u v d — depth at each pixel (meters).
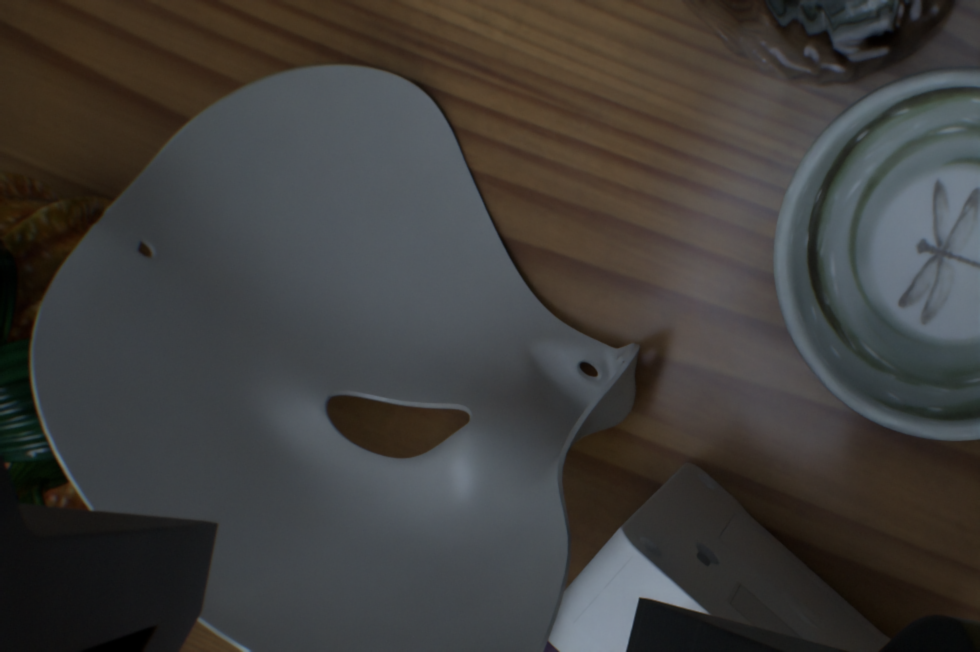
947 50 0.363
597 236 0.388
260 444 0.339
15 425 0.307
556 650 0.399
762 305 0.384
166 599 0.129
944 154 0.359
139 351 0.322
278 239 0.363
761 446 0.391
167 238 0.338
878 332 0.370
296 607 0.317
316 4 0.389
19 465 0.324
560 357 0.381
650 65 0.377
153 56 0.400
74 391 0.306
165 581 0.127
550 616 0.302
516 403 0.358
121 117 0.405
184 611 0.137
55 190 0.413
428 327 0.377
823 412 0.386
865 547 0.392
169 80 0.400
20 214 0.352
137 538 0.114
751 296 0.384
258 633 0.306
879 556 0.391
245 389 0.342
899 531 0.389
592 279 0.390
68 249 0.348
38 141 0.411
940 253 0.365
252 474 0.333
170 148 0.339
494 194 0.391
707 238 0.383
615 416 0.367
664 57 0.376
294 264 0.365
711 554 0.340
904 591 0.392
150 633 0.126
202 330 0.338
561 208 0.388
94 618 0.107
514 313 0.384
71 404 0.304
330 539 0.334
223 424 0.333
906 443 0.384
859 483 0.388
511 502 0.338
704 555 0.341
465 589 0.323
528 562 0.324
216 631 0.302
